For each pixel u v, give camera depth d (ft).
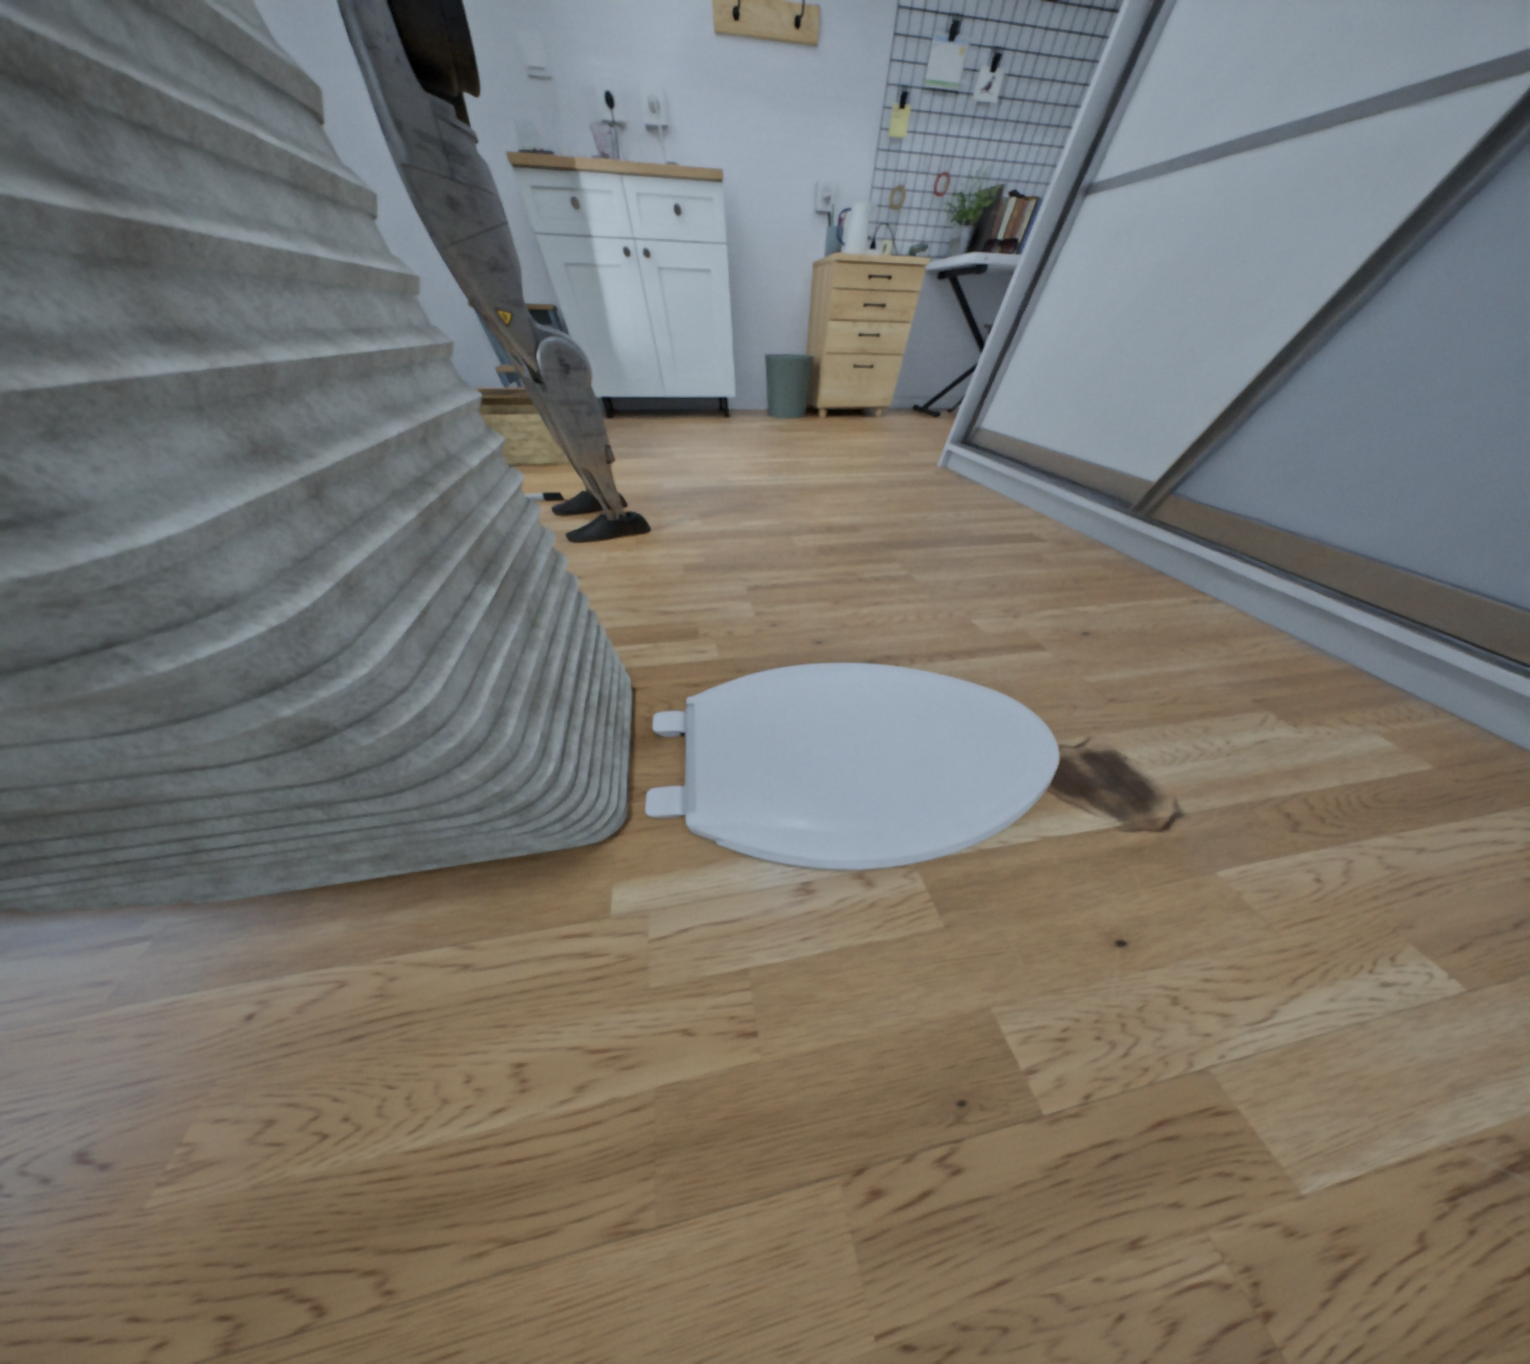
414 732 0.469
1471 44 1.457
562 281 4.923
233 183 0.352
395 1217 0.706
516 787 0.690
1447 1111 0.828
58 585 0.222
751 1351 0.620
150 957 0.981
